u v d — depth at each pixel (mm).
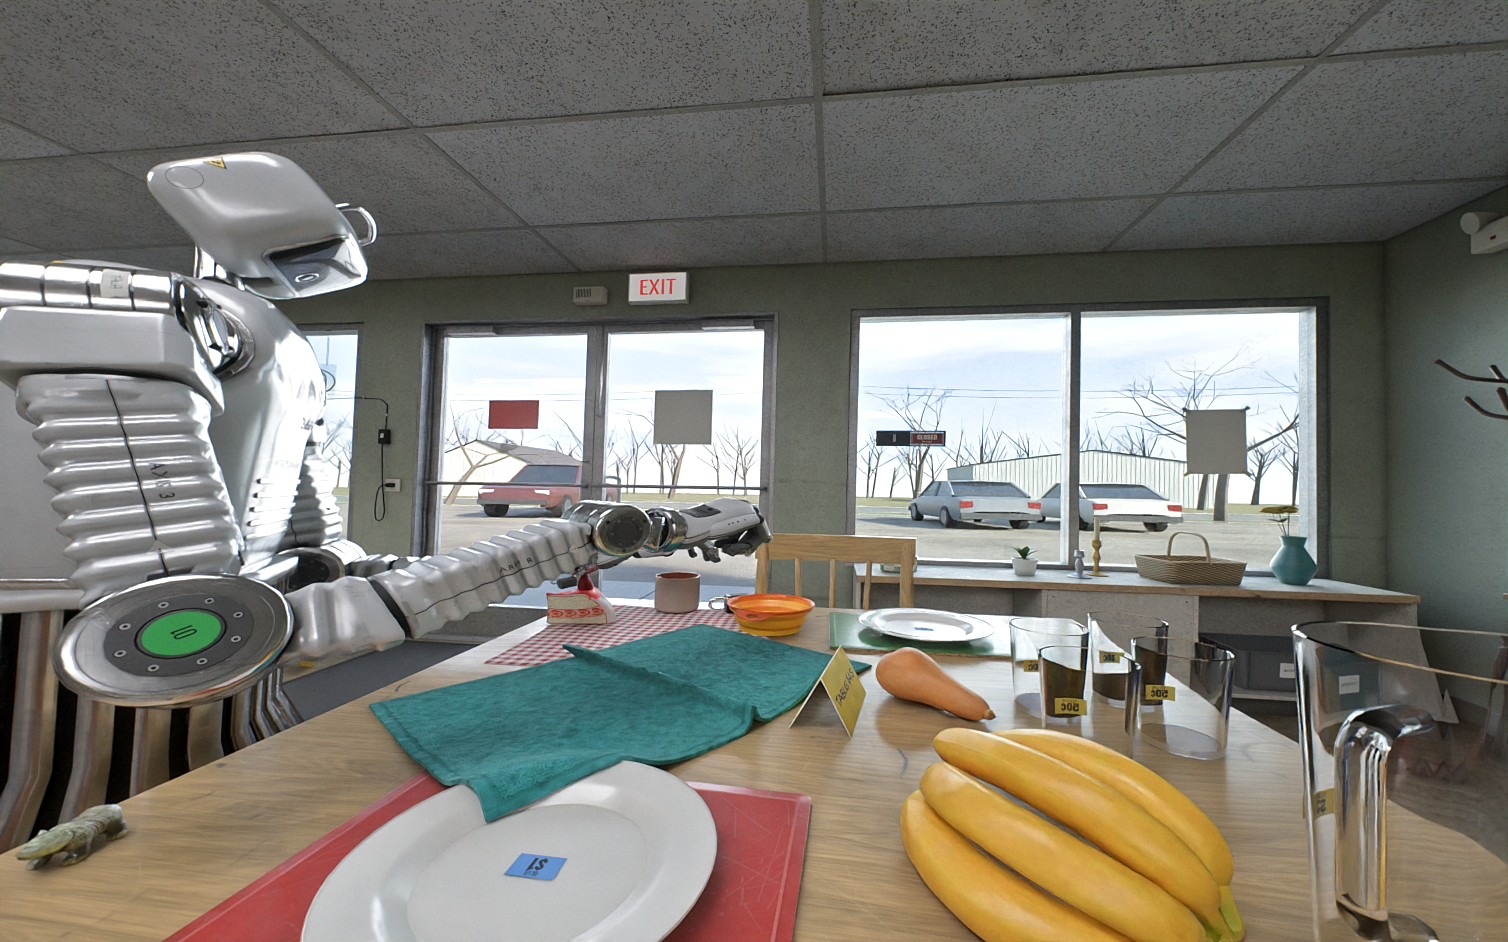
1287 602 2227
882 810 371
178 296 389
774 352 2560
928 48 1307
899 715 528
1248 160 1715
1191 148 1660
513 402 2825
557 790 365
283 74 1421
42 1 1214
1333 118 1518
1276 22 1216
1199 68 1346
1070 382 2392
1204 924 255
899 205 2020
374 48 1330
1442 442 2005
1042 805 291
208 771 406
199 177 487
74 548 299
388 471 2806
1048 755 314
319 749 442
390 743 454
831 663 534
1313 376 2277
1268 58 1315
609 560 859
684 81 1421
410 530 2778
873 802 380
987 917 254
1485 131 1561
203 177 488
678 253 2466
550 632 802
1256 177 1805
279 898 278
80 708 441
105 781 444
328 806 365
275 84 1457
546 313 2721
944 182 1864
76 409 330
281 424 543
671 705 536
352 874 278
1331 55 1303
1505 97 1428
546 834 327
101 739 446
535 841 320
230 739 507
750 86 1435
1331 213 2026
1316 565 2037
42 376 327
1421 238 2095
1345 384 2239
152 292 372
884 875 308
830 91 1456
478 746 441
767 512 2610
